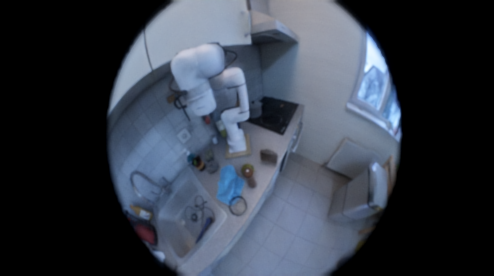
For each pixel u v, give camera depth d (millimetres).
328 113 868
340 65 507
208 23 186
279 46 747
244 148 659
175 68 126
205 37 212
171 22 91
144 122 297
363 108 580
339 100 703
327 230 680
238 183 493
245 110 471
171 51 151
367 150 607
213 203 433
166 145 453
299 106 1000
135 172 220
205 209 542
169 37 120
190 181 567
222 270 484
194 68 139
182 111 495
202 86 178
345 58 433
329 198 970
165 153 455
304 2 277
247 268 531
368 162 636
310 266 391
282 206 1069
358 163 769
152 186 378
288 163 1504
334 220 733
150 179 330
